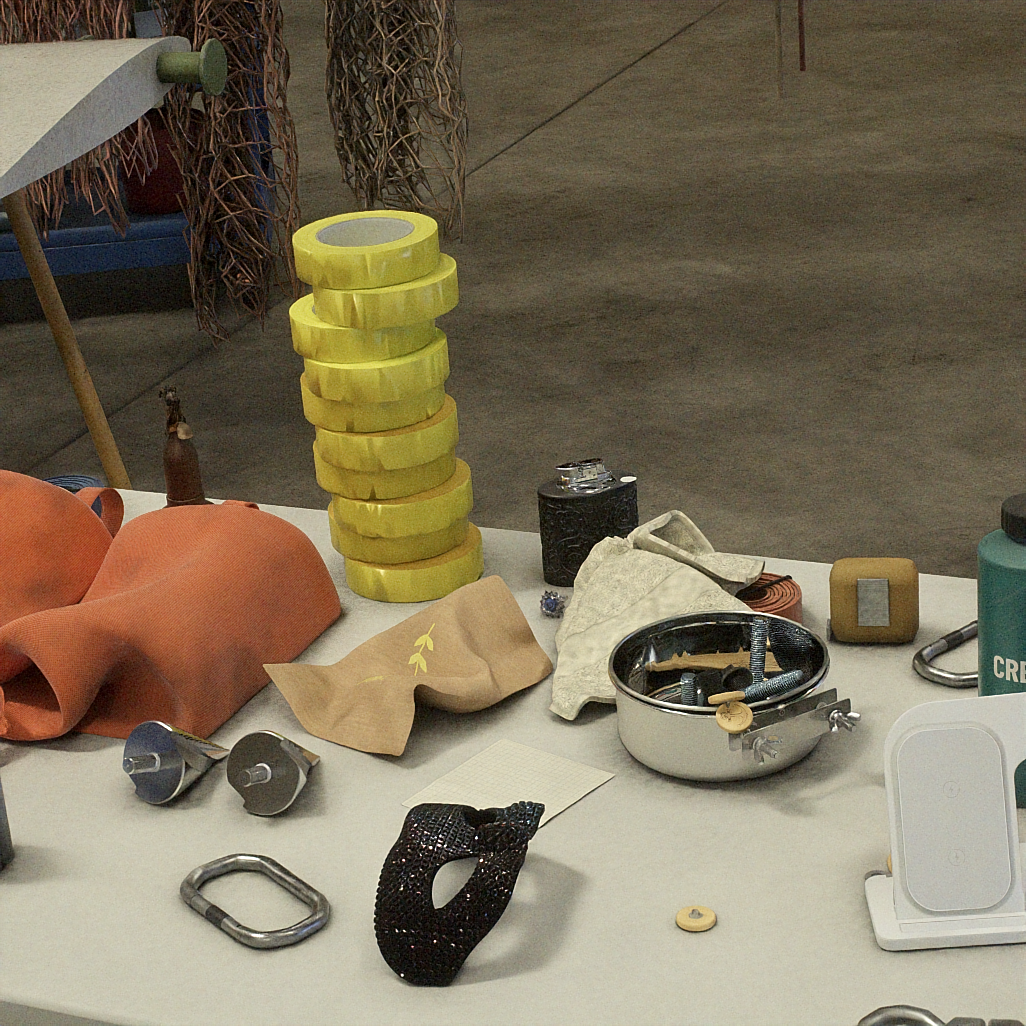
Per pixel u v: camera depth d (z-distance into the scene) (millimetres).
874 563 1973
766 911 1654
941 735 1621
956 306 5482
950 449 4751
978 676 1746
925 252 5839
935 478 4631
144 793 1846
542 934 1649
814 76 7417
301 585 2064
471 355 5430
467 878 1719
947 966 1581
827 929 1629
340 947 1653
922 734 1621
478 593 1987
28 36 4060
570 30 8211
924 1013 1490
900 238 5949
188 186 4192
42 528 2132
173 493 2258
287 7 8877
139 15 5860
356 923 1678
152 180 5839
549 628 2063
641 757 1826
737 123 7002
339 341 2049
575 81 7581
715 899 1672
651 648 1906
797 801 1780
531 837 1654
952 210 6118
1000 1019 1472
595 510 2106
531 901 1686
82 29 5911
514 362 5369
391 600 2129
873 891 1647
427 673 1962
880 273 5725
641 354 5355
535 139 7009
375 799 1828
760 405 5033
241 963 1644
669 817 1773
